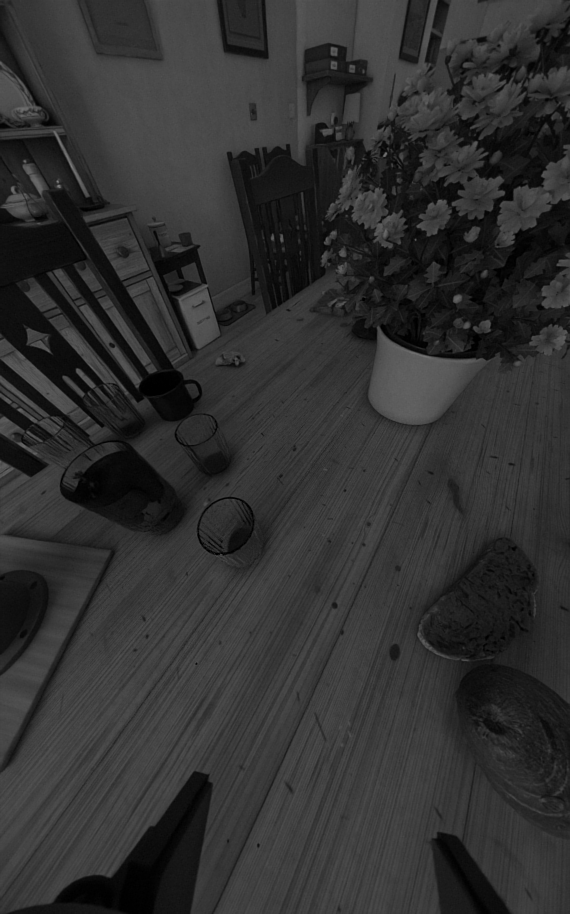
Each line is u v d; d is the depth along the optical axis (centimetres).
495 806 19.5
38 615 28.8
